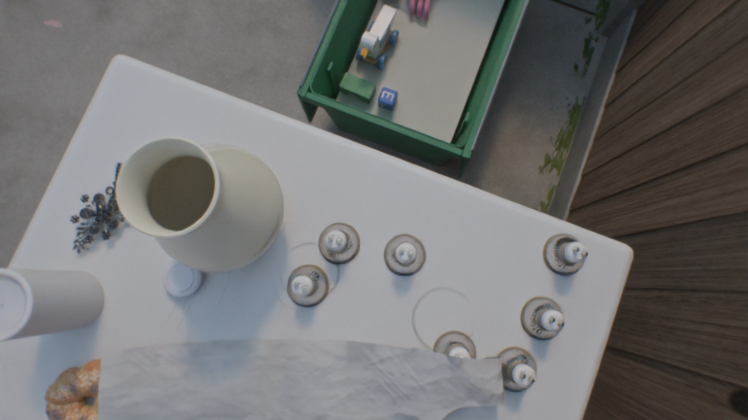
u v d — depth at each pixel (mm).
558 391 544
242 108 596
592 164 1126
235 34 1405
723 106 672
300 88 1061
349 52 1233
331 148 588
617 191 918
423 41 1240
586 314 556
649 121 900
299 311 559
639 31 1161
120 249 572
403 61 1230
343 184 581
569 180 1236
